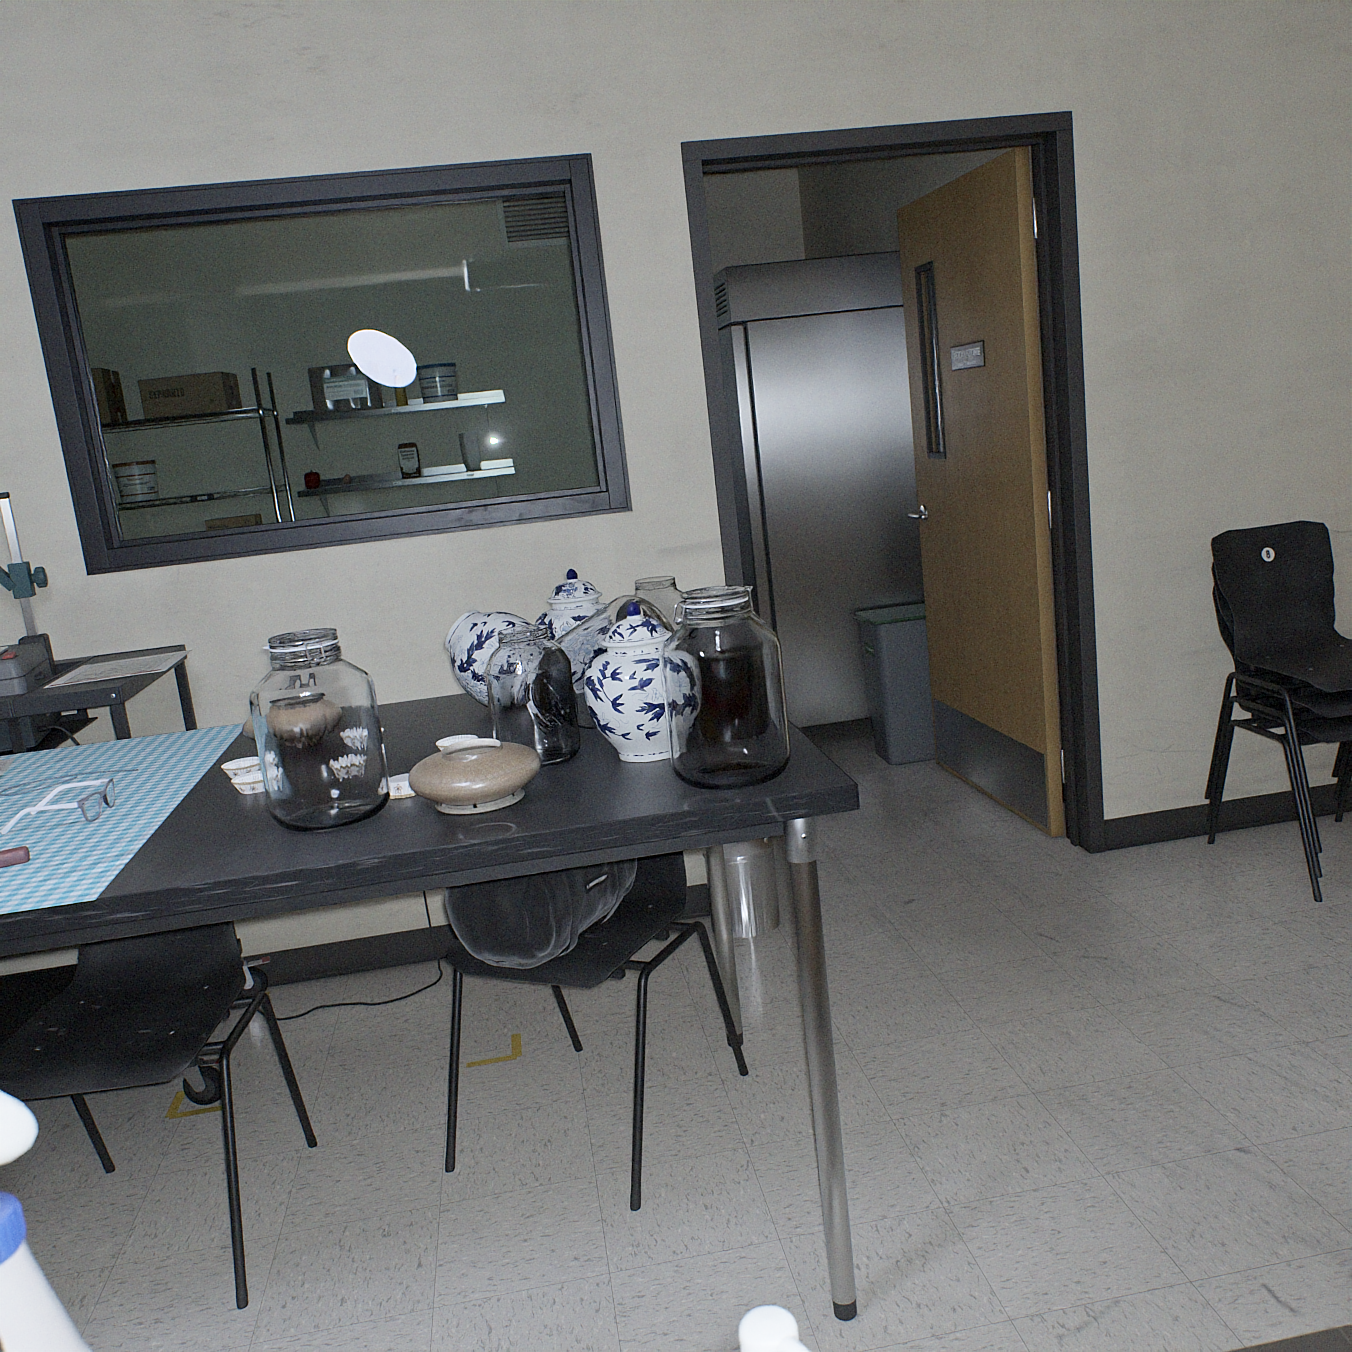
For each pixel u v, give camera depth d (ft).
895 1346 6.476
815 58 11.123
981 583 14.263
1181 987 9.902
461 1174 8.433
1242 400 12.301
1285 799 13.139
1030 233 12.211
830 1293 6.915
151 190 10.460
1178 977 10.070
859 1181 7.883
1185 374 12.164
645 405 11.429
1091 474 12.197
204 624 11.176
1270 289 12.144
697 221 11.176
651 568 11.701
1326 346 12.335
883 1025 9.818
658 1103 9.047
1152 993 9.857
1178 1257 6.898
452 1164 8.476
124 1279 7.712
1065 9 11.379
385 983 11.618
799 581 17.135
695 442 11.557
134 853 6.102
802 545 17.053
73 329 10.753
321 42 10.495
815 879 6.212
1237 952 10.386
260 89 10.487
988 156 14.246
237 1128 9.340
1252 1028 9.178
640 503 11.579
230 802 6.862
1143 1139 7.993
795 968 10.992
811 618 17.253
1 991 10.899
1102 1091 8.581
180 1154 9.067
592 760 6.909
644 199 11.112
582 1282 7.227
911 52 11.239
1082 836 13.019
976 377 13.619
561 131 10.906
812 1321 6.718
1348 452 12.570
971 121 11.389
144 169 10.460
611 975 8.166
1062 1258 6.990
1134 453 12.227
